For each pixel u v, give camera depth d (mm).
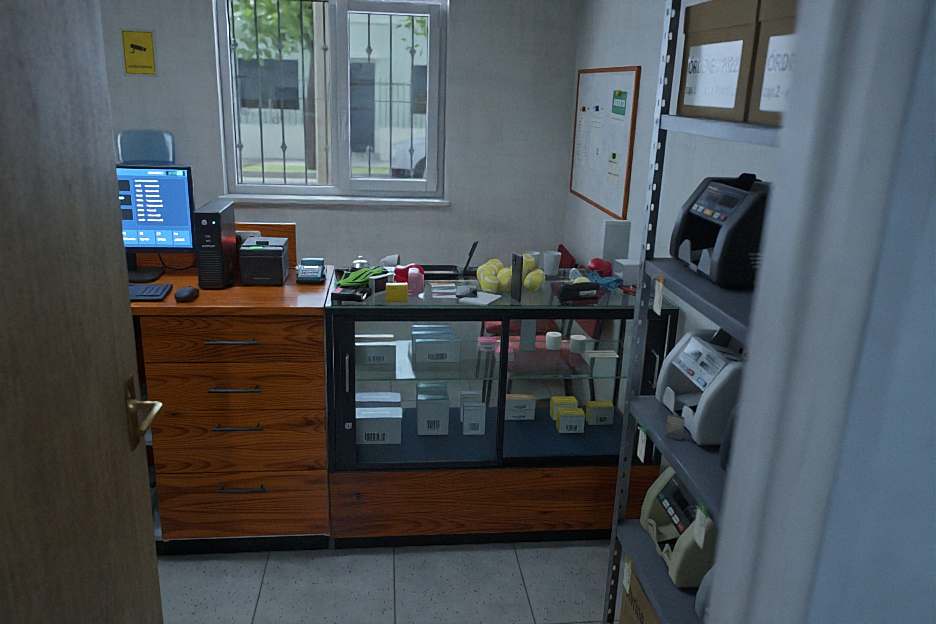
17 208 1025
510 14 3967
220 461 2541
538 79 4082
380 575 2618
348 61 3997
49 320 1123
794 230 587
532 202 4281
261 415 2509
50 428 1126
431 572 2644
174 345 2404
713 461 1662
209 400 2473
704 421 1691
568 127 4178
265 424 2520
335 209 4167
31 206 1066
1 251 982
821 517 615
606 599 2184
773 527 641
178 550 2684
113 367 1387
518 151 4186
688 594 1812
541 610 2473
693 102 1675
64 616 1176
